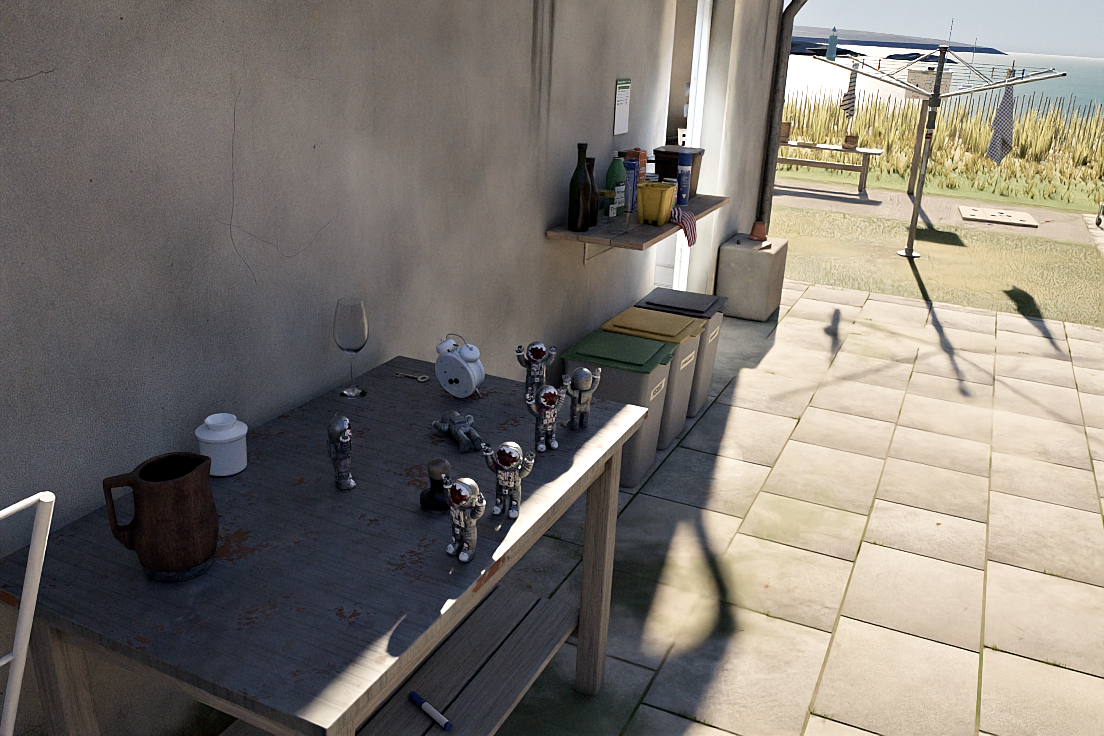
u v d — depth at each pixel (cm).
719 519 327.2
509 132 285.6
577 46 318.8
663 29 394.1
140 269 166.8
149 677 140.3
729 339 519.1
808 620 272.5
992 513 339.5
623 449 340.7
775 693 241.4
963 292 642.1
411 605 140.5
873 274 676.6
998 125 754.8
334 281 219.9
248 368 198.2
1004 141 764.8
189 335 180.8
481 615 231.3
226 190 182.6
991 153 762.5
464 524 150.6
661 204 334.6
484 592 165.6
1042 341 543.0
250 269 193.1
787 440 394.6
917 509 340.2
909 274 683.9
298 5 191.0
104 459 167.3
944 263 724.4
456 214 265.8
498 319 302.8
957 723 232.9
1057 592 291.3
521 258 309.9
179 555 140.3
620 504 334.4
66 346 155.5
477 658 215.5
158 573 141.6
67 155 148.8
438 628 138.4
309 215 207.1
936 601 284.3
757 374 468.0
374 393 218.8
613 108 359.3
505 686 206.8
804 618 273.4
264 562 149.5
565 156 326.8
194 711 202.0
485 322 294.8
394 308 245.6
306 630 133.5
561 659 251.0
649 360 335.1
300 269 207.7
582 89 329.3
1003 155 769.2
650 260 436.3
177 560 140.6
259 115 186.9
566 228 327.6
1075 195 1106.6
